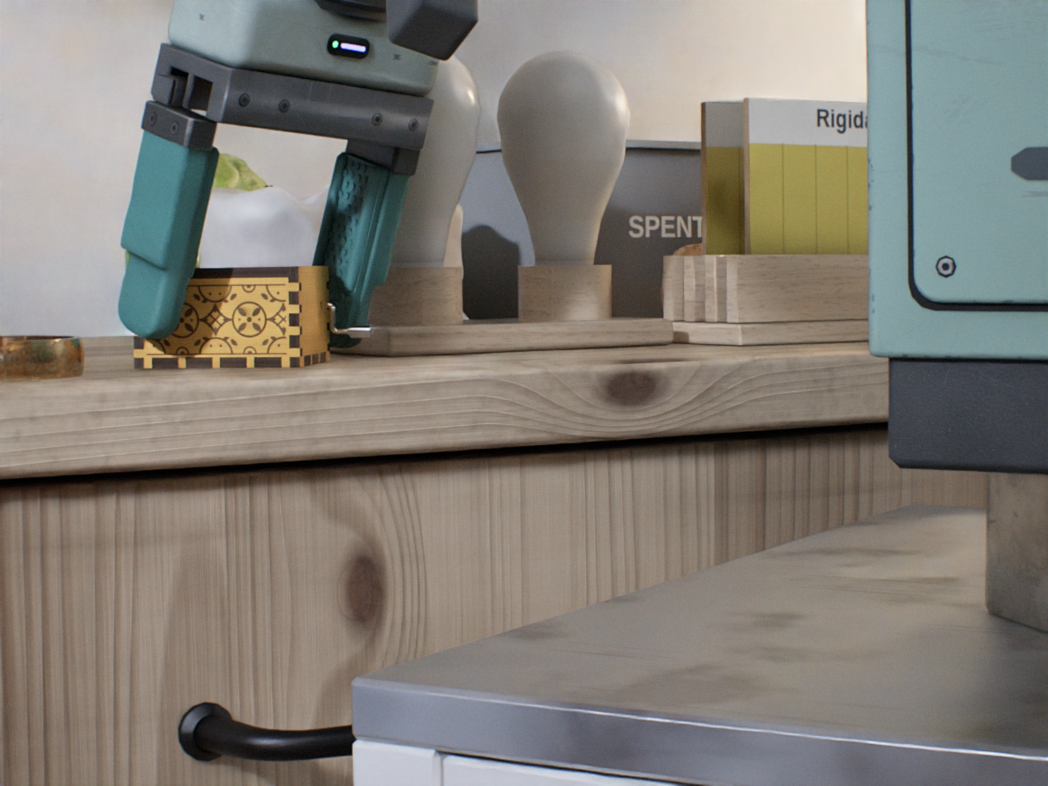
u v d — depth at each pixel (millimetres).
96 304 1125
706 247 943
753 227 916
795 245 929
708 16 1329
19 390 663
